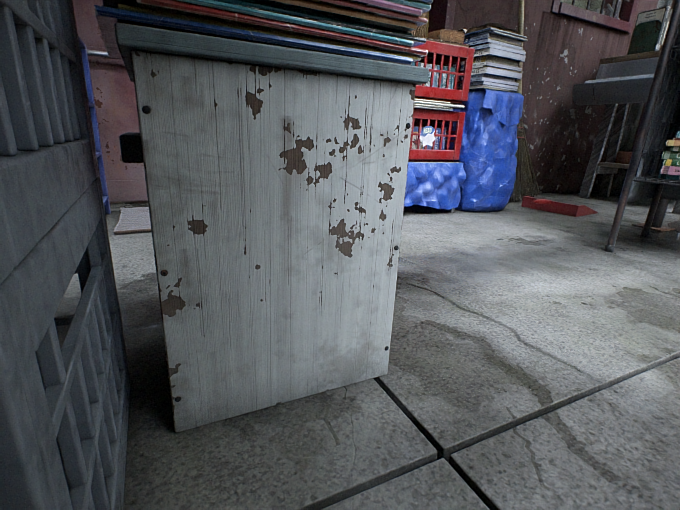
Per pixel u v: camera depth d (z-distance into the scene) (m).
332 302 0.406
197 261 0.329
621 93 1.765
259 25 0.306
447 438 0.381
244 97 0.306
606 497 0.325
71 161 0.237
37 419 0.132
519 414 0.419
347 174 0.368
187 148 0.299
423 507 0.309
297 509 0.303
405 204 1.376
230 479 0.325
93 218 0.296
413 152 1.365
